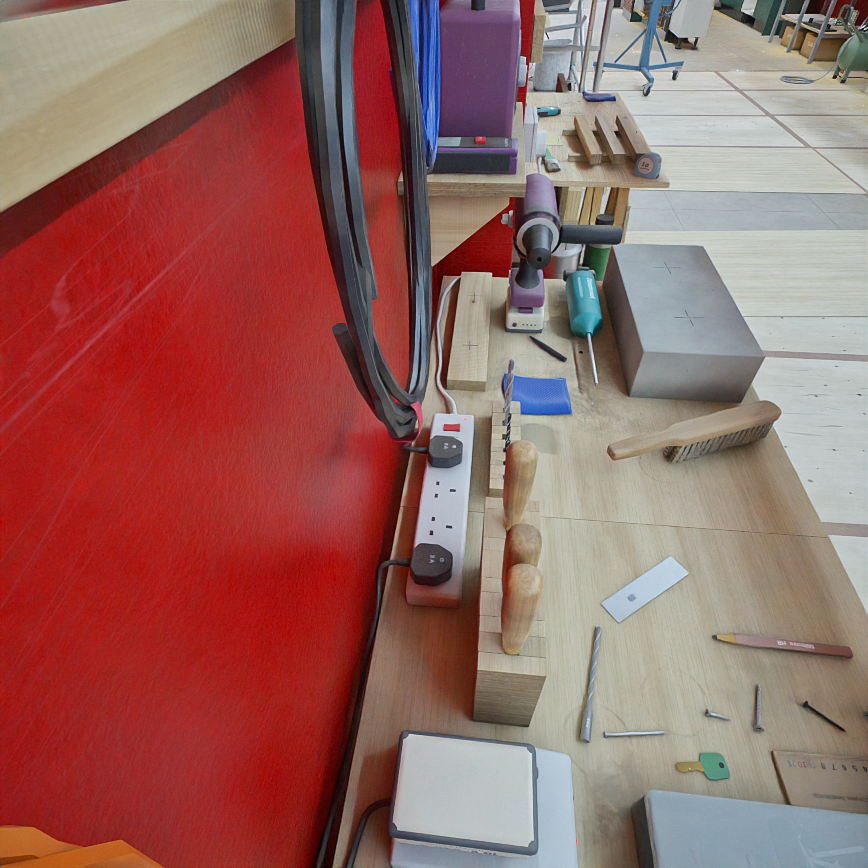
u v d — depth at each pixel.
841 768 0.515
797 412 1.972
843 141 4.147
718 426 0.770
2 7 0.093
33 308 0.151
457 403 0.913
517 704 0.504
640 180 1.633
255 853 0.342
